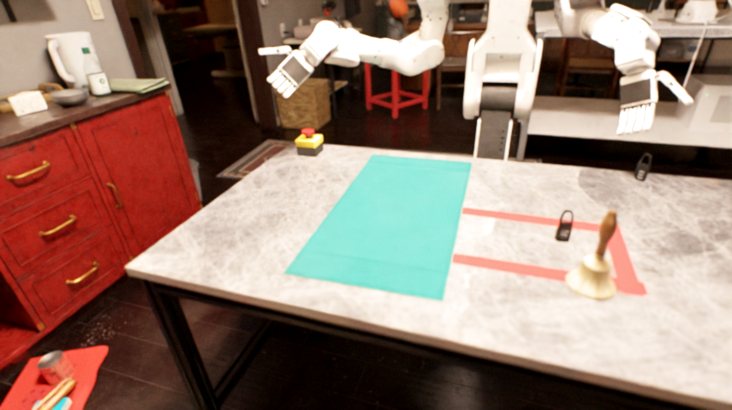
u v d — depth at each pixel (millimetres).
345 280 766
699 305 677
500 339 632
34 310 1508
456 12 5677
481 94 1325
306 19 4203
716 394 537
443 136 3483
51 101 1715
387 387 1378
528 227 903
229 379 1173
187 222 983
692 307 674
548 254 815
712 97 2610
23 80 1805
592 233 873
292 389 1386
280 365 1475
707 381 554
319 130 3754
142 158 1883
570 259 798
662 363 582
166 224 2077
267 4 3507
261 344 1316
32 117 1507
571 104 3359
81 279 1632
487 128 1366
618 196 1009
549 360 594
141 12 3814
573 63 3765
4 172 1358
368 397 1348
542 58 4122
